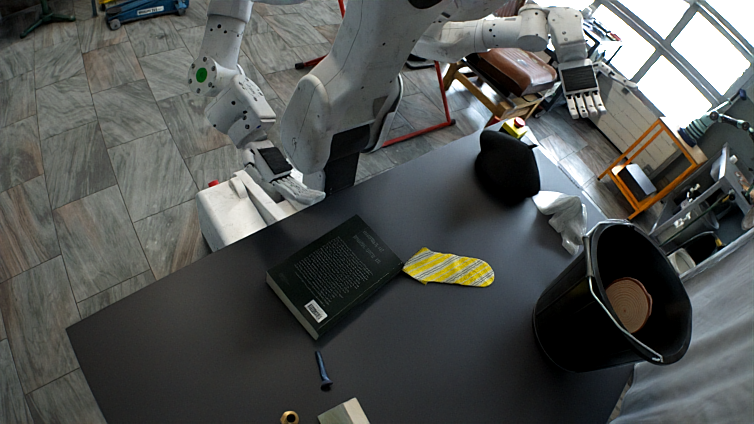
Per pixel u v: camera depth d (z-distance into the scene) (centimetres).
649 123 290.5
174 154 169.7
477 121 265.1
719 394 50.1
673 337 65.0
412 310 76.9
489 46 86.1
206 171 170.4
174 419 51.6
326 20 284.8
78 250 128.8
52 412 94.1
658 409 63.9
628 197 259.4
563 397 75.6
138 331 57.1
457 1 67.9
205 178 168.1
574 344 69.8
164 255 141.7
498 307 84.0
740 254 81.8
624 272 81.4
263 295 68.8
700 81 238.7
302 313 65.2
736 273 76.9
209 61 62.8
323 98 67.5
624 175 263.2
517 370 76.2
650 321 74.3
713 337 66.0
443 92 239.2
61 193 138.1
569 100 73.5
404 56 66.6
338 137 81.5
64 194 138.4
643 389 75.8
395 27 56.9
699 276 95.7
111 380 51.0
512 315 84.0
